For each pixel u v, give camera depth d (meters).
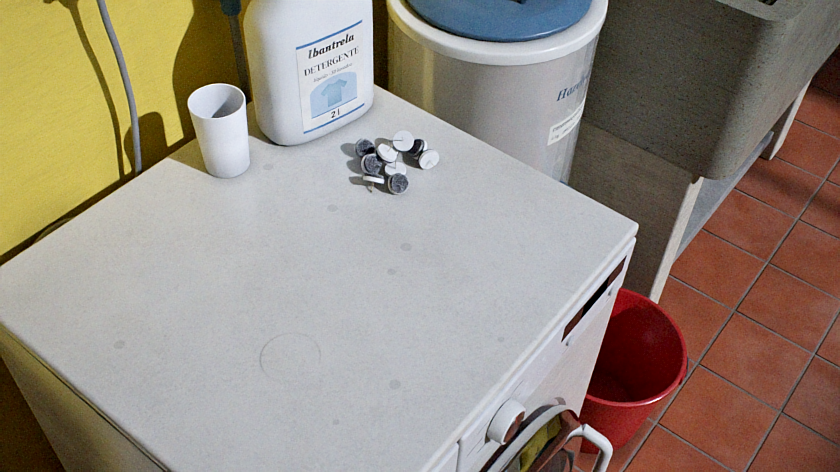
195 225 1.071
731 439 1.857
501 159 1.172
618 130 1.737
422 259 1.045
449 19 1.279
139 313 0.977
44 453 1.373
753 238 2.262
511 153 1.401
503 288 1.018
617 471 1.797
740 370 1.979
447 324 0.980
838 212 2.338
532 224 1.091
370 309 0.991
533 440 1.100
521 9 1.289
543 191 1.132
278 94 1.104
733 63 1.489
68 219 1.129
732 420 1.888
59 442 1.187
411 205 1.107
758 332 2.054
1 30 0.960
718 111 1.563
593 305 1.099
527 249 1.062
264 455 0.863
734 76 1.502
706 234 2.267
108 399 0.900
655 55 1.580
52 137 1.087
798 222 2.307
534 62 1.270
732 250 2.231
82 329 0.959
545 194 1.128
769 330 2.061
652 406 1.674
